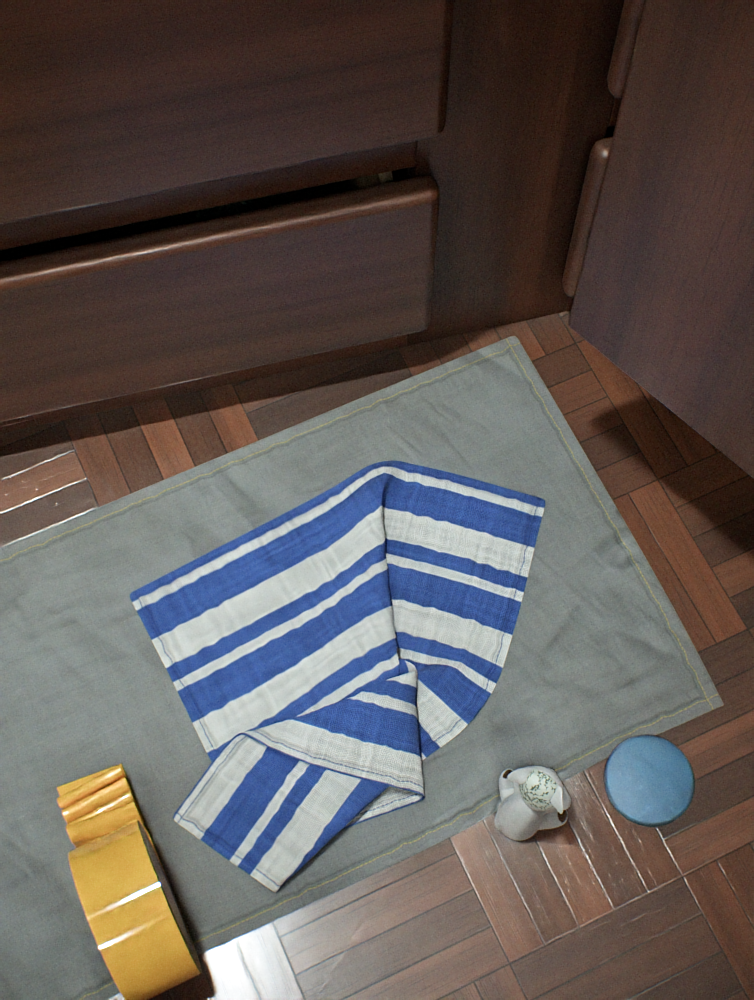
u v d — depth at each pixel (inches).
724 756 35.24
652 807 34.47
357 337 37.39
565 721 35.55
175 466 38.50
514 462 38.55
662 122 25.78
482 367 39.78
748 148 24.51
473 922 33.55
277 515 37.87
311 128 29.36
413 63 28.36
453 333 40.10
